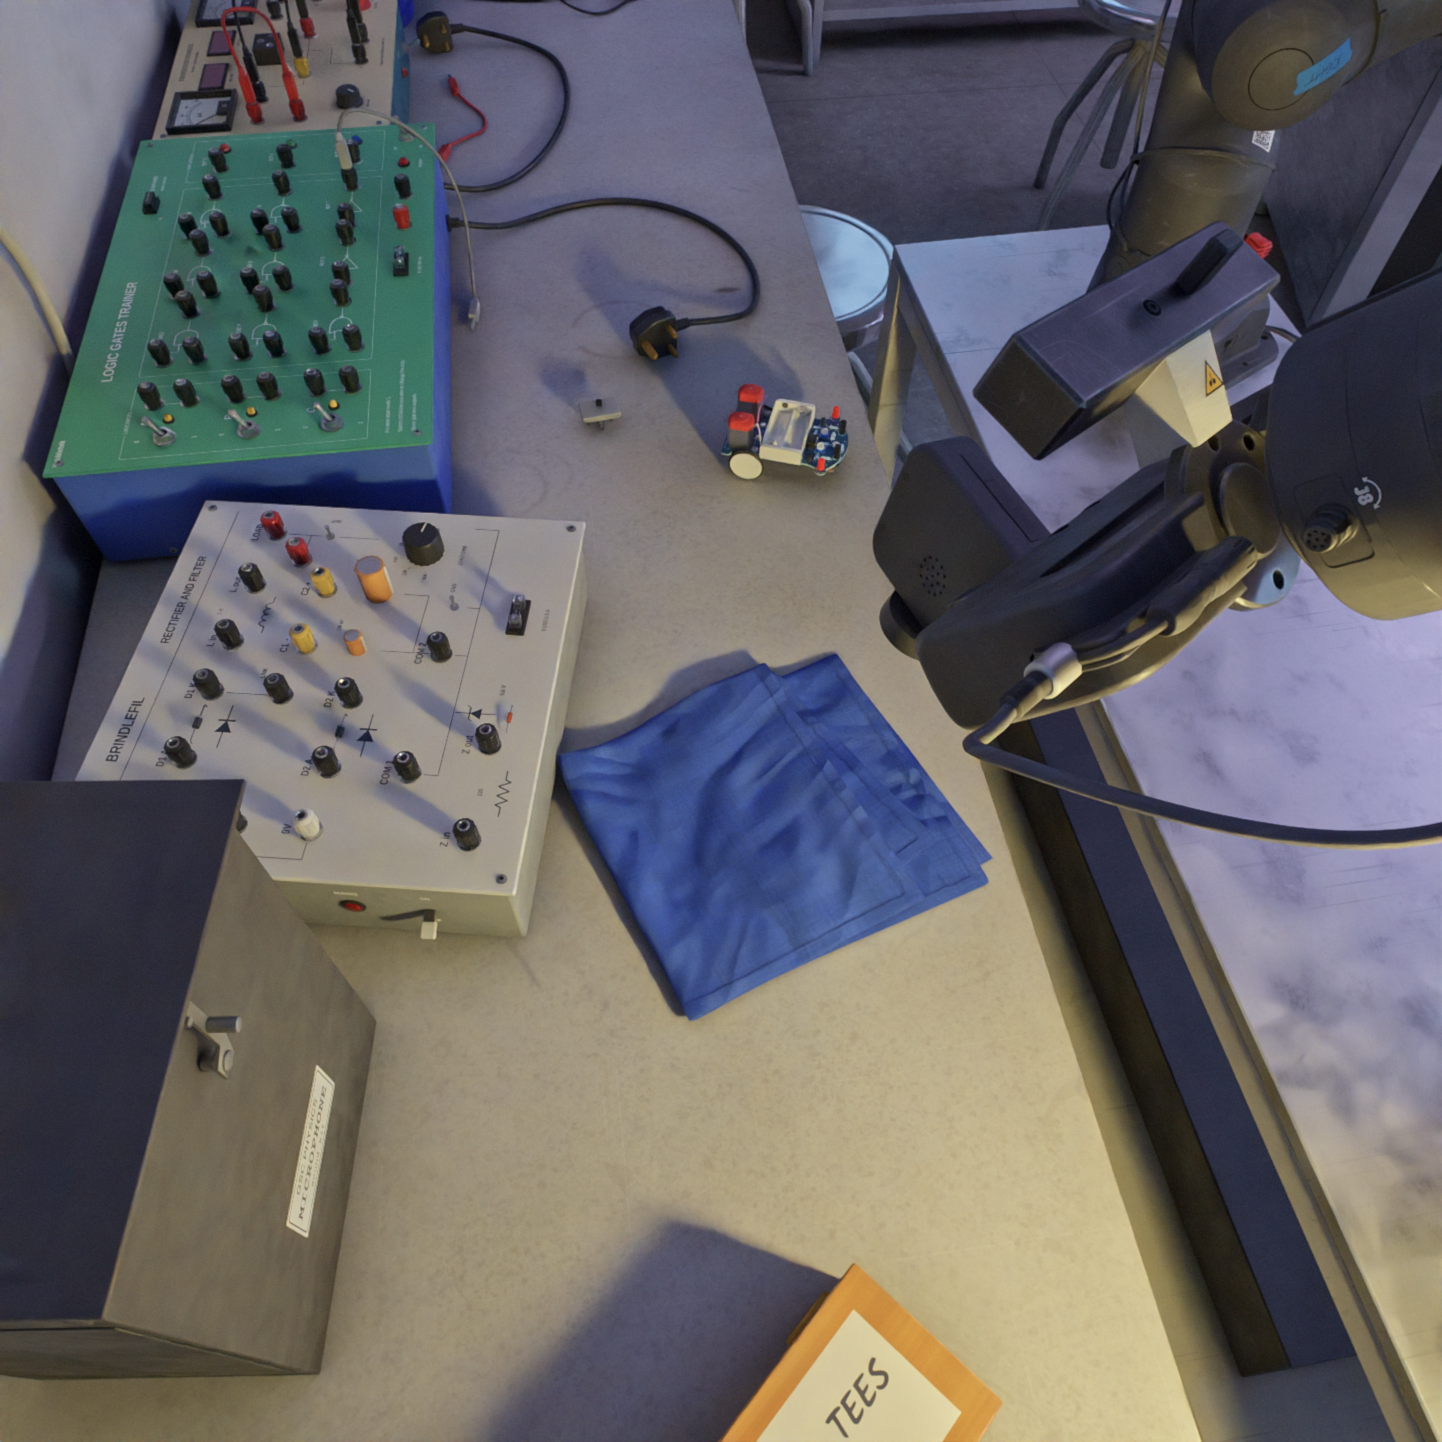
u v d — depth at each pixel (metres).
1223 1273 0.968
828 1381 0.473
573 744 0.725
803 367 0.946
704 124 1.173
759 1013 0.623
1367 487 0.280
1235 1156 0.972
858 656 0.769
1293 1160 0.714
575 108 1.189
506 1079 0.601
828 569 0.814
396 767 0.609
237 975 0.433
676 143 1.151
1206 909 0.788
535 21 1.303
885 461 1.477
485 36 1.280
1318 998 0.752
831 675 0.755
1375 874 0.806
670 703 0.744
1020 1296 0.543
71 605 0.790
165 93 1.031
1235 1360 0.968
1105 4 1.884
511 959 0.640
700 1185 0.571
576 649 0.753
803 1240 0.557
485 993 0.628
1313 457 0.290
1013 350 0.313
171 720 0.644
